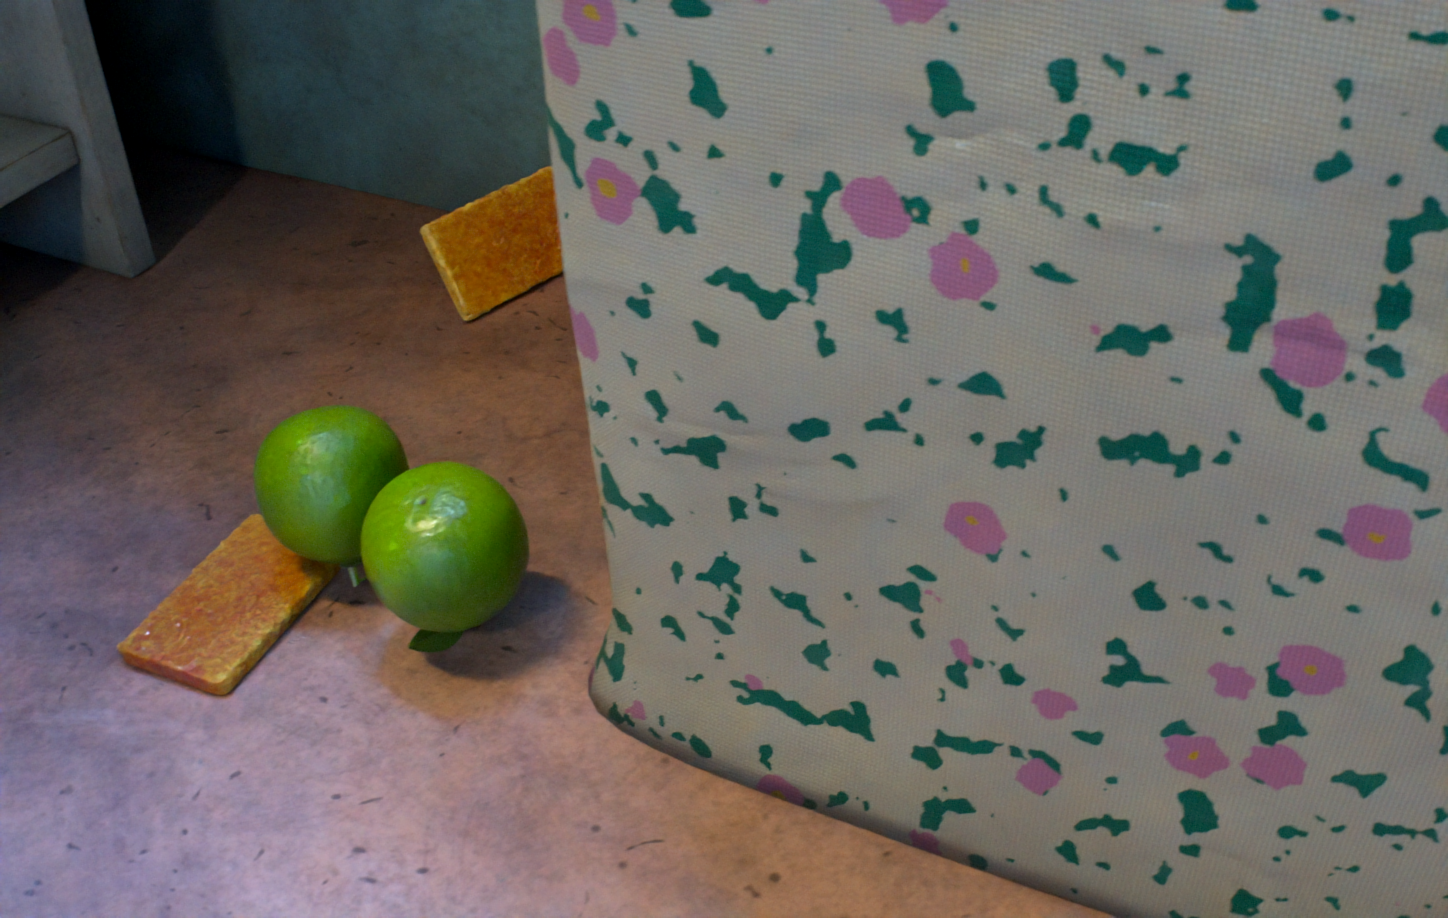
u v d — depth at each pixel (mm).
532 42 658
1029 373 313
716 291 347
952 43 283
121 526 552
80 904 412
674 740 448
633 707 454
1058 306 300
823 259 327
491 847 426
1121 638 342
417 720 468
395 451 499
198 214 760
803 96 307
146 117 820
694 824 431
